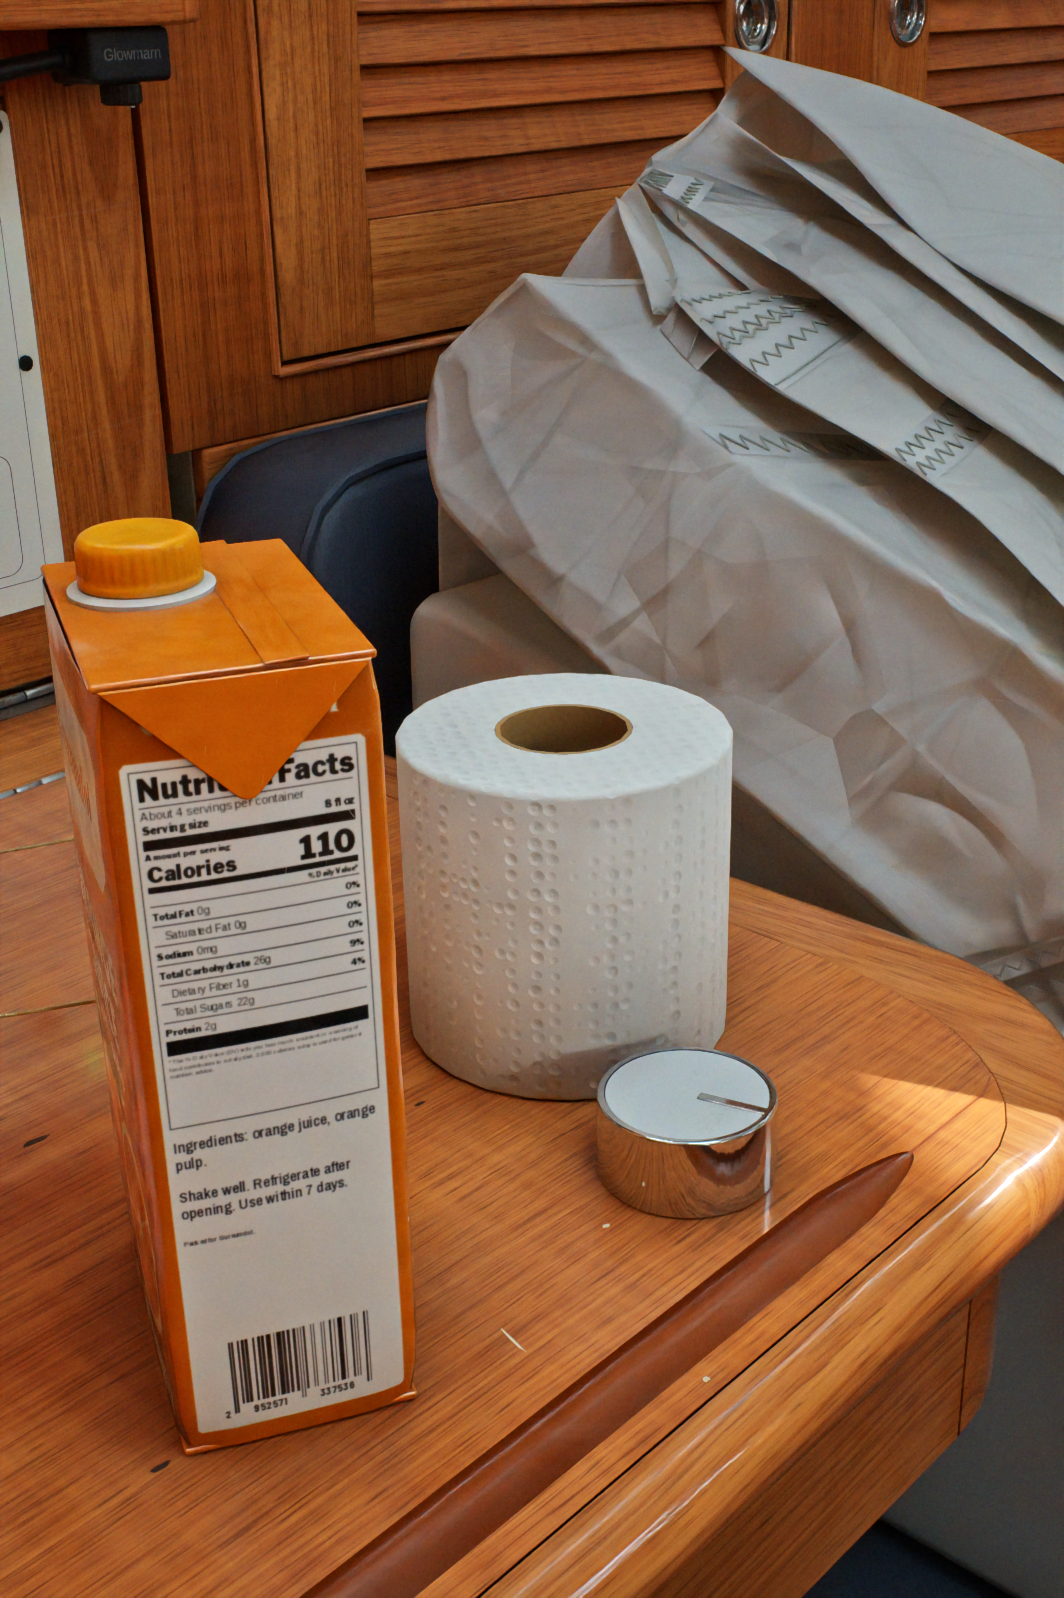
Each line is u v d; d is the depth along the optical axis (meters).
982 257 0.814
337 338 0.965
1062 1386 0.720
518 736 0.575
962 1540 0.781
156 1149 0.388
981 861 0.651
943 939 0.667
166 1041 0.379
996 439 0.725
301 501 0.875
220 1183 0.396
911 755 0.660
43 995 0.620
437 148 0.987
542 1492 0.411
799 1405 0.441
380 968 0.390
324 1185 0.405
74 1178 0.524
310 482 0.883
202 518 0.918
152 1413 0.436
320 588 0.401
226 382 0.920
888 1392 0.527
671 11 1.101
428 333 1.025
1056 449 0.692
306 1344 0.420
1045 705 0.618
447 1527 0.409
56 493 0.868
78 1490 0.414
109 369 0.871
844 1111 0.547
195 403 0.909
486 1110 0.551
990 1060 0.571
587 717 0.577
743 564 0.699
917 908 0.672
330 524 0.873
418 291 0.999
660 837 0.527
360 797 0.373
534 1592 0.386
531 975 0.538
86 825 0.384
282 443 0.934
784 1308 0.466
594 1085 0.552
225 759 0.359
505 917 0.533
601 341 0.757
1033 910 0.641
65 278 0.842
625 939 0.535
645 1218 0.501
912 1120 0.542
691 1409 0.434
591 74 1.062
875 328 0.757
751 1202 0.505
